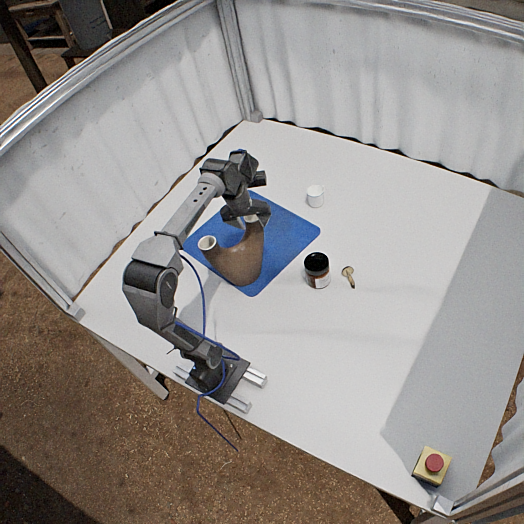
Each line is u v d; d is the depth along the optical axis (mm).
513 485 516
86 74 898
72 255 1181
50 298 1123
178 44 1168
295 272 1251
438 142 1397
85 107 985
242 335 1157
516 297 1194
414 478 969
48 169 972
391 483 965
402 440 1012
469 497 769
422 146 1429
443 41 1074
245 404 1037
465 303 1187
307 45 1281
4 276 2271
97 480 1696
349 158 1489
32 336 2055
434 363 1104
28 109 804
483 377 1082
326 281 1199
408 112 1333
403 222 1334
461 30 1019
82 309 1216
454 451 995
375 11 1075
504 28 915
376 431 1024
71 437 1789
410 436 1016
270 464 1733
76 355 1992
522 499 542
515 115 1159
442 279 1227
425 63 1153
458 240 1296
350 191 1406
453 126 1302
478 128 1276
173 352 1137
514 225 1325
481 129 1270
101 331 1176
